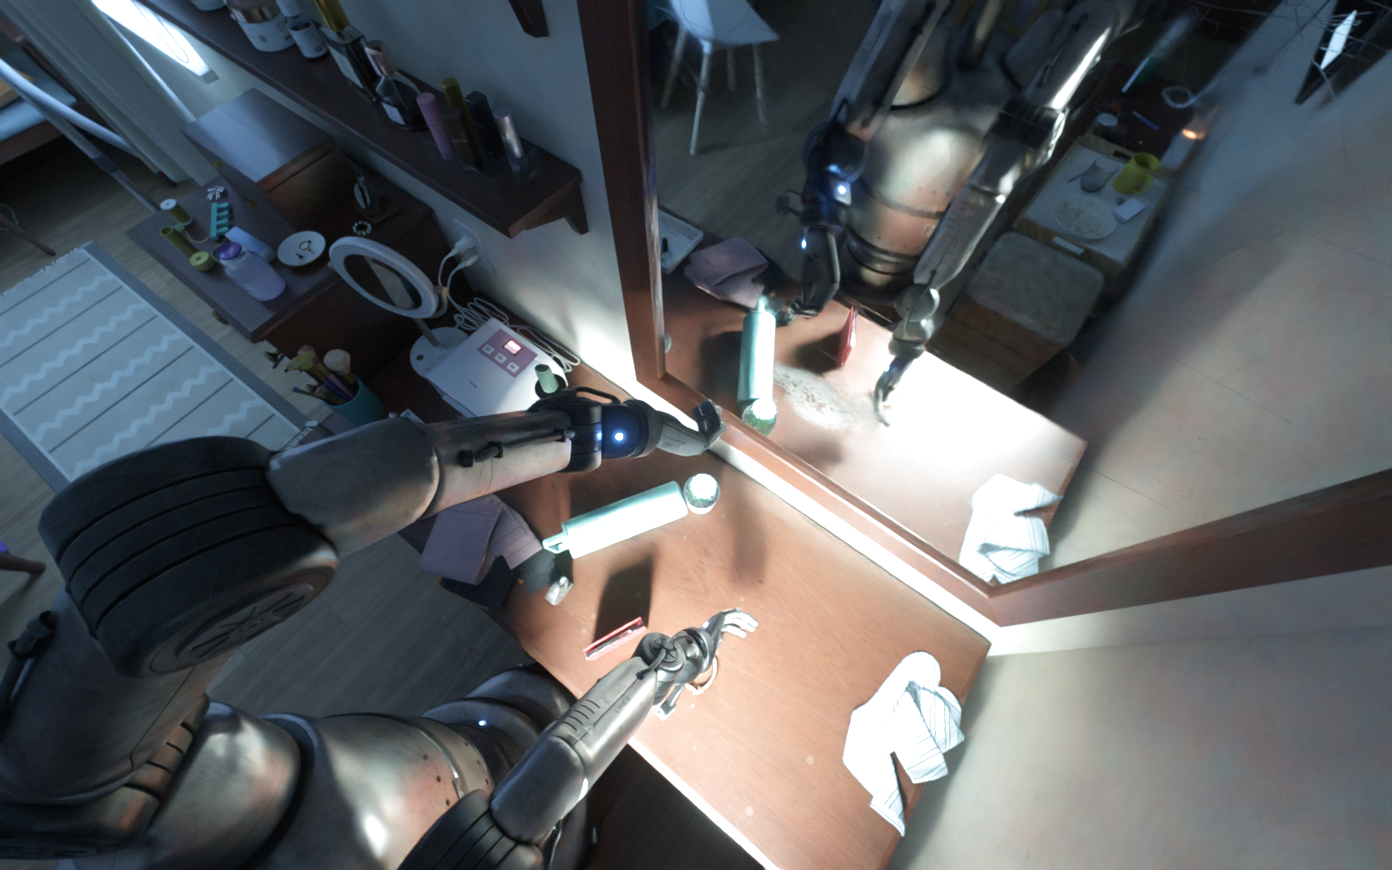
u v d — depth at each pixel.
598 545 0.977
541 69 0.581
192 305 2.211
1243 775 0.470
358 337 1.139
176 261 1.017
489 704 1.138
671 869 1.409
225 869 0.479
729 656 0.939
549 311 1.115
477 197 0.648
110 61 1.095
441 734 0.749
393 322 1.192
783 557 1.015
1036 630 0.825
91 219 2.420
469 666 1.621
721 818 0.838
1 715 0.303
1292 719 0.462
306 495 0.284
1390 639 0.433
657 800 1.475
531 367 1.090
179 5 0.827
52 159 2.592
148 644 0.229
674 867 1.411
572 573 1.000
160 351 2.104
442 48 0.665
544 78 0.589
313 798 0.528
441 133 0.638
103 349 2.107
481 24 0.587
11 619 1.673
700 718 0.897
